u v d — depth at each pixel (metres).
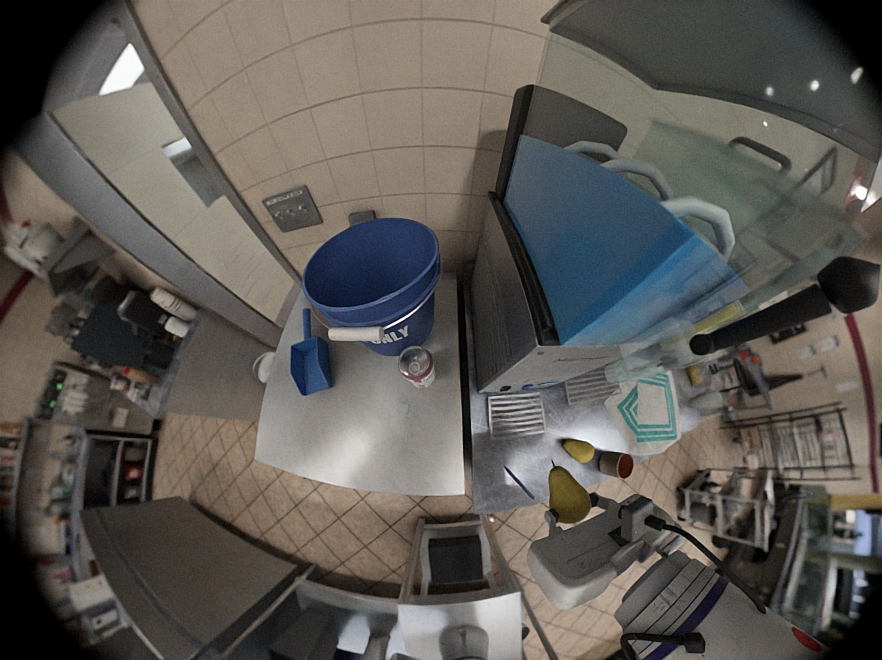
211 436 0.794
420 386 0.349
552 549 0.103
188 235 0.324
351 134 0.191
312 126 0.154
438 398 0.383
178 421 0.701
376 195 0.325
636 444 0.394
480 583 0.629
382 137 0.210
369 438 0.329
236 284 0.714
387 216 0.382
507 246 0.226
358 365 0.400
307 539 0.646
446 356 0.429
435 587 0.600
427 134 0.217
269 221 0.301
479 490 0.354
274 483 0.801
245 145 0.124
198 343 0.501
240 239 0.672
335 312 0.210
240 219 0.625
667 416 0.439
